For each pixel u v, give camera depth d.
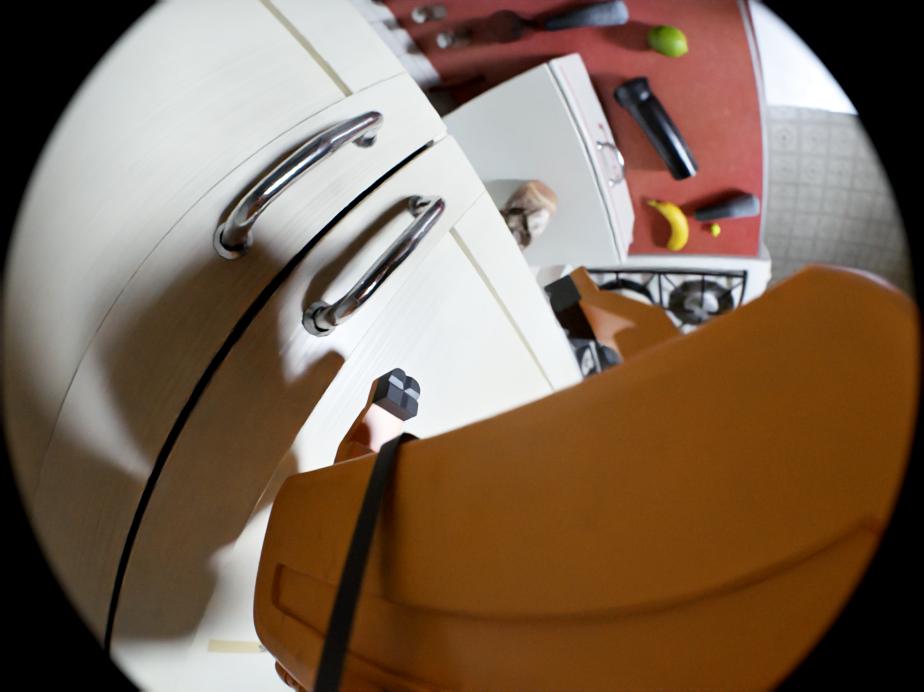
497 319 0.251
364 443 0.107
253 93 0.087
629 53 0.271
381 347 0.173
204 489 0.096
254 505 0.115
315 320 0.126
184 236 0.081
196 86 0.064
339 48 0.102
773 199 0.712
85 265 0.052
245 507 0.112
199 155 0.080
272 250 0.112
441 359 0.210
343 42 0.102
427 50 0.422
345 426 0.161
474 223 0.204
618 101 0.342
